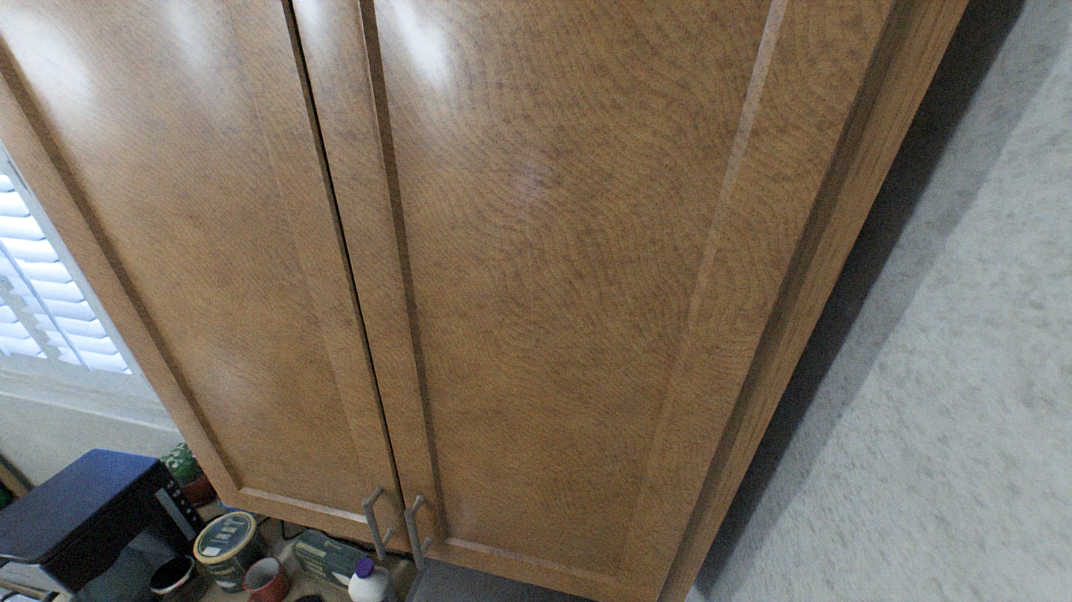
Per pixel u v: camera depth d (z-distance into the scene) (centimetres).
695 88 23.2
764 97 22.6
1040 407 19.9
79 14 29.3
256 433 52.8
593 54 23.4
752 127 23.4
